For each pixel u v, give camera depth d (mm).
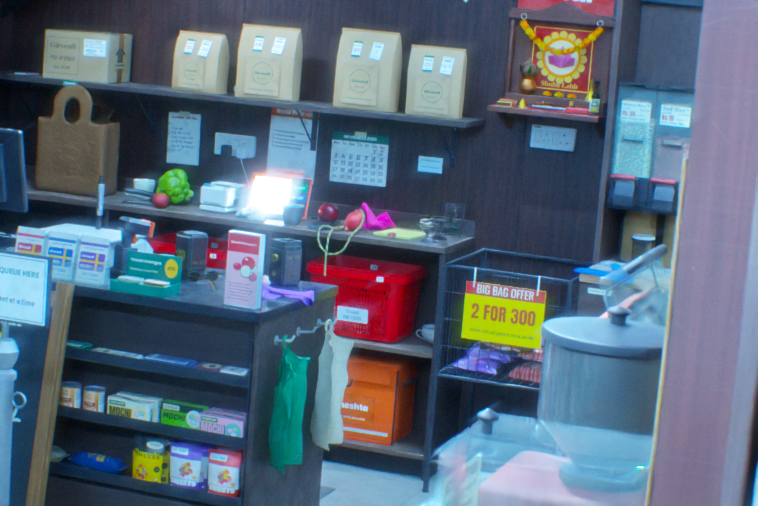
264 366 5230
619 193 6534
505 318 6583
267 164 7408
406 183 7220
